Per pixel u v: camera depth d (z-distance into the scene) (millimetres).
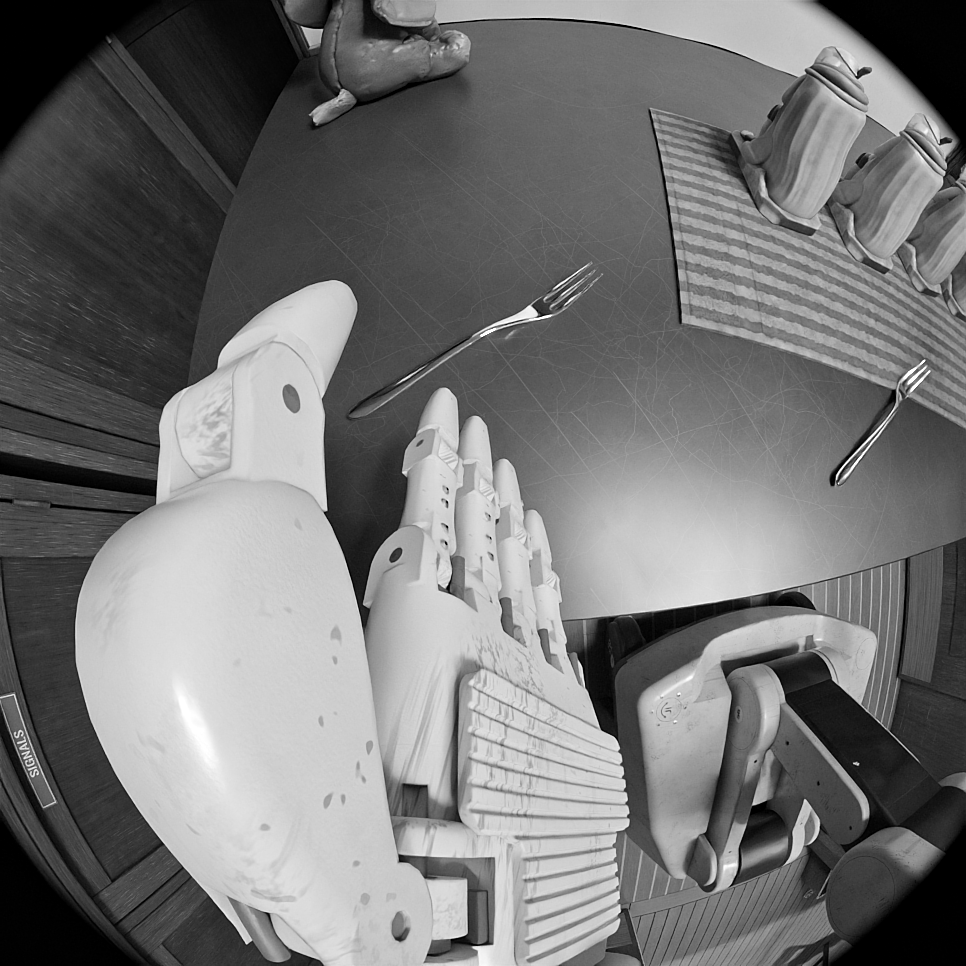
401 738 57
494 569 113
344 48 235
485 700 62
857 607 876
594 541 267
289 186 316
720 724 541
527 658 92
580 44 323
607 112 304
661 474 268
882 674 838
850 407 261
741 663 621
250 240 311
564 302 284
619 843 862
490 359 283
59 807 141
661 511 266
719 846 466
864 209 224
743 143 261
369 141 316
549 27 332
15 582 195
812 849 726
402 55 258
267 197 317
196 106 534
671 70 311
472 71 322
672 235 283
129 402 379
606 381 276
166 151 342
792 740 407
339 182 311
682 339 276
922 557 780
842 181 237
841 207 253
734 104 300
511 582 126
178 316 468
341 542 278
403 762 54
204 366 300
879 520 250
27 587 210
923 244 216
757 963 650
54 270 222
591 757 82
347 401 287
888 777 226
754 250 275
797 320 267
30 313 204
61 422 269
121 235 316
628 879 840
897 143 125
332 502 281
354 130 320
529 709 72
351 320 58
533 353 281
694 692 553
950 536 237
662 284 281
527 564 137
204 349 302
